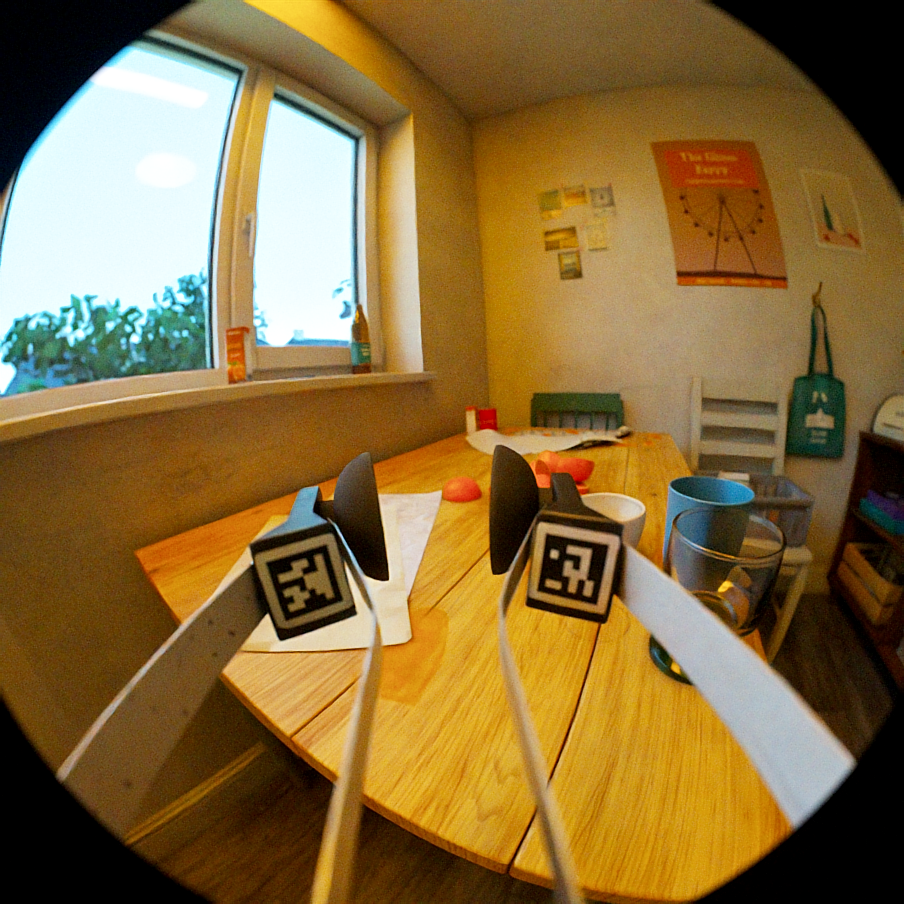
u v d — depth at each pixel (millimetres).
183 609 281
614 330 1291
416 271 1080
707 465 1195
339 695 206
